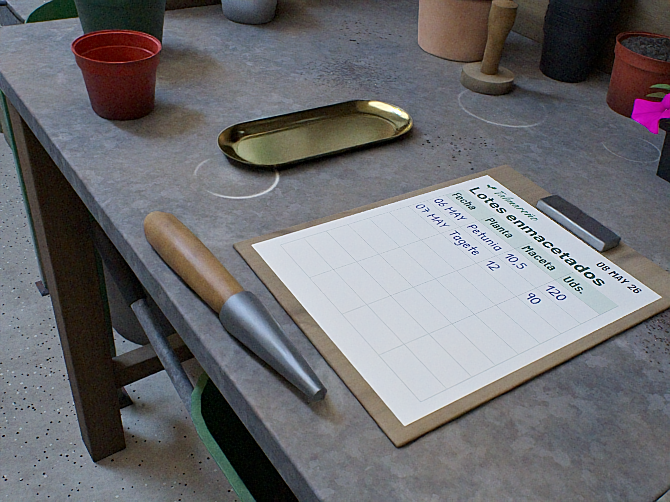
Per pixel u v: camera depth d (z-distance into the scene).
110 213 0.580
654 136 0.803
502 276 0.554
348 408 0.436
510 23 0.817
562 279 0.558
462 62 0.936
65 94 0.749
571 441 0.431
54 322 1.679
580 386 0.470
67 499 1.309
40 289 1.759
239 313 0.458
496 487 0.399
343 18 1.035
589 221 0.615
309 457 0.404
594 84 0.917
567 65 0.894
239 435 0.879
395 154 0.710
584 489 0.404
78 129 0.690
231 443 0.854
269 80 0.829
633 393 0.469
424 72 0.895
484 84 0.846
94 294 1.135
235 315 0.458
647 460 0.425
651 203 0.678
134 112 0.710
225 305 0.465
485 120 0.795
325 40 0.954
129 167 0.641
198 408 0.796
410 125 0.744
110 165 0.641
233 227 0.580
